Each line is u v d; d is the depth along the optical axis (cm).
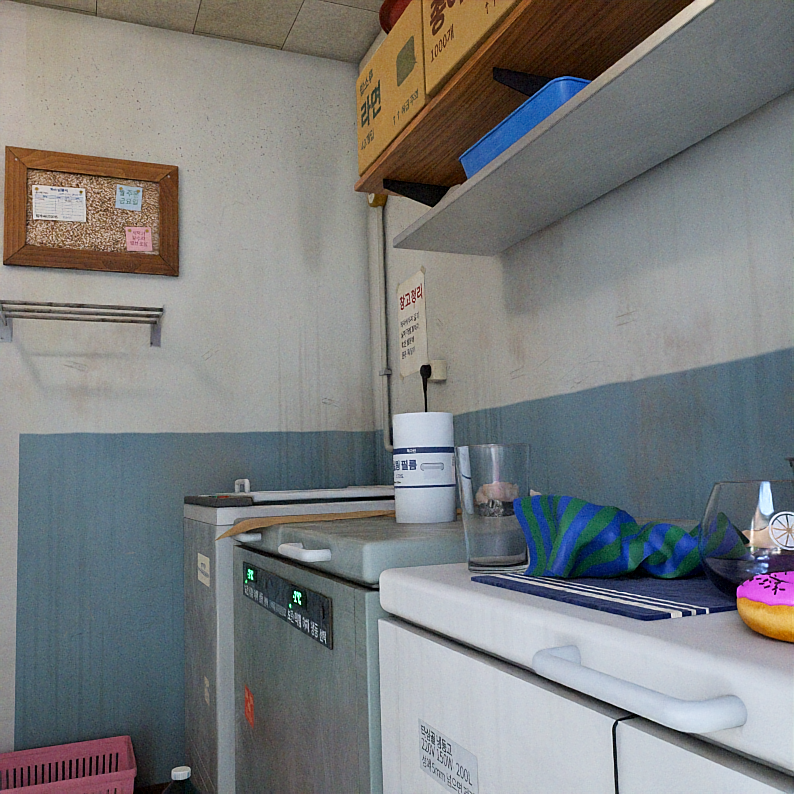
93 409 237.1
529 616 62.3
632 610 57.9
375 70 183.2
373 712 95.9
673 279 134.5
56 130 241.6
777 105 114.8
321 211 272.0
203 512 201.5
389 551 98.9
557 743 58.3
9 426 227.9
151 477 241.3
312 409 263.2
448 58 144.8
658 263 138.1
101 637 231.2
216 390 251.7
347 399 268.3
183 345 249.3
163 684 236.4
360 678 98.6
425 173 188.5
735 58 100.9
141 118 251.8
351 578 106.8
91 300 240.2
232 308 256.5
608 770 52.7
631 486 144.3
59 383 234.2
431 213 159.4
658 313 138.0
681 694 46.4
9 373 229.4
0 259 231.7
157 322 235.4
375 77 183.0
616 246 148.9
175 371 247.5
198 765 205.8
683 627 52.9
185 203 254.3
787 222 113.0
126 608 234.7
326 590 112.3
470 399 203.6
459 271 210.2
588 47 135.0
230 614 182.4
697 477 128.9
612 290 149.9
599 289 153.6
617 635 52.6
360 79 193.2
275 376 259.6
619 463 147.5
